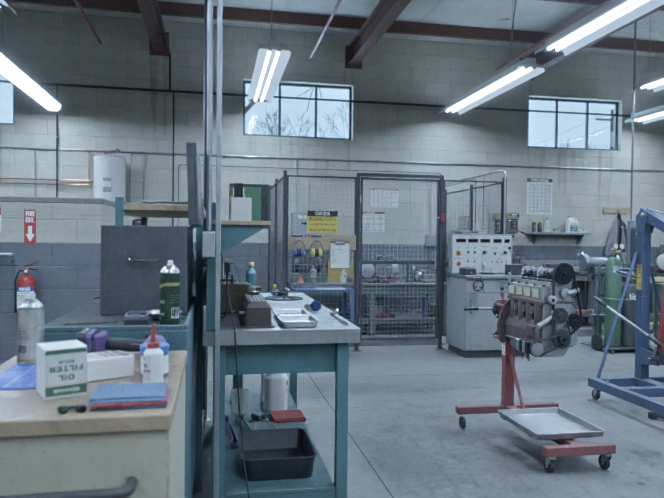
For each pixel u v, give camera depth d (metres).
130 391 1.309
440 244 7.364
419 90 9.384
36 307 1.674
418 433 4.138
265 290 8.996
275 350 2.664
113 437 1.206
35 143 8.375
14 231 5.429
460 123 9.517
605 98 9.975
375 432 4.149
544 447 3.442
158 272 2.349
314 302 3.241
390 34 9.068
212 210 2.524
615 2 5.165
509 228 9.116
